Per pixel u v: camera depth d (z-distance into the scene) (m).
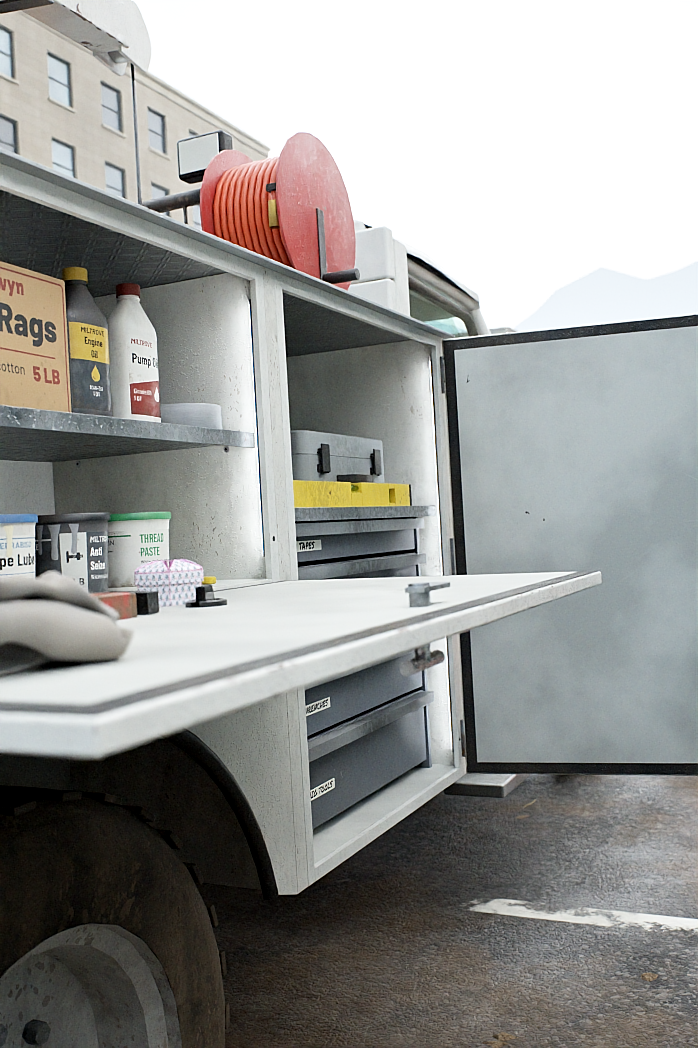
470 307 3.590
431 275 3.199
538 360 2.448
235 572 1.810
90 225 1.490
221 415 1.743
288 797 1.760
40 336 1.393
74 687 0.596
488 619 1.039
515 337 2.463
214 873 1.844
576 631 2.433
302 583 1.608
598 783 4.330
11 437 1.483
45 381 1.398
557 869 3.304
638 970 2.539
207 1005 1.528
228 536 1.815
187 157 2.758
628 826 3.713
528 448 2.458
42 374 1.393
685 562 2.364
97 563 1.459
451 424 2.508
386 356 2.600
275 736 1.731
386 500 2.330
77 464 1.948
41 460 1.922
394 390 2.592
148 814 1.476
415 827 3.853
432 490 2.554
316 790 2.008
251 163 2.263
